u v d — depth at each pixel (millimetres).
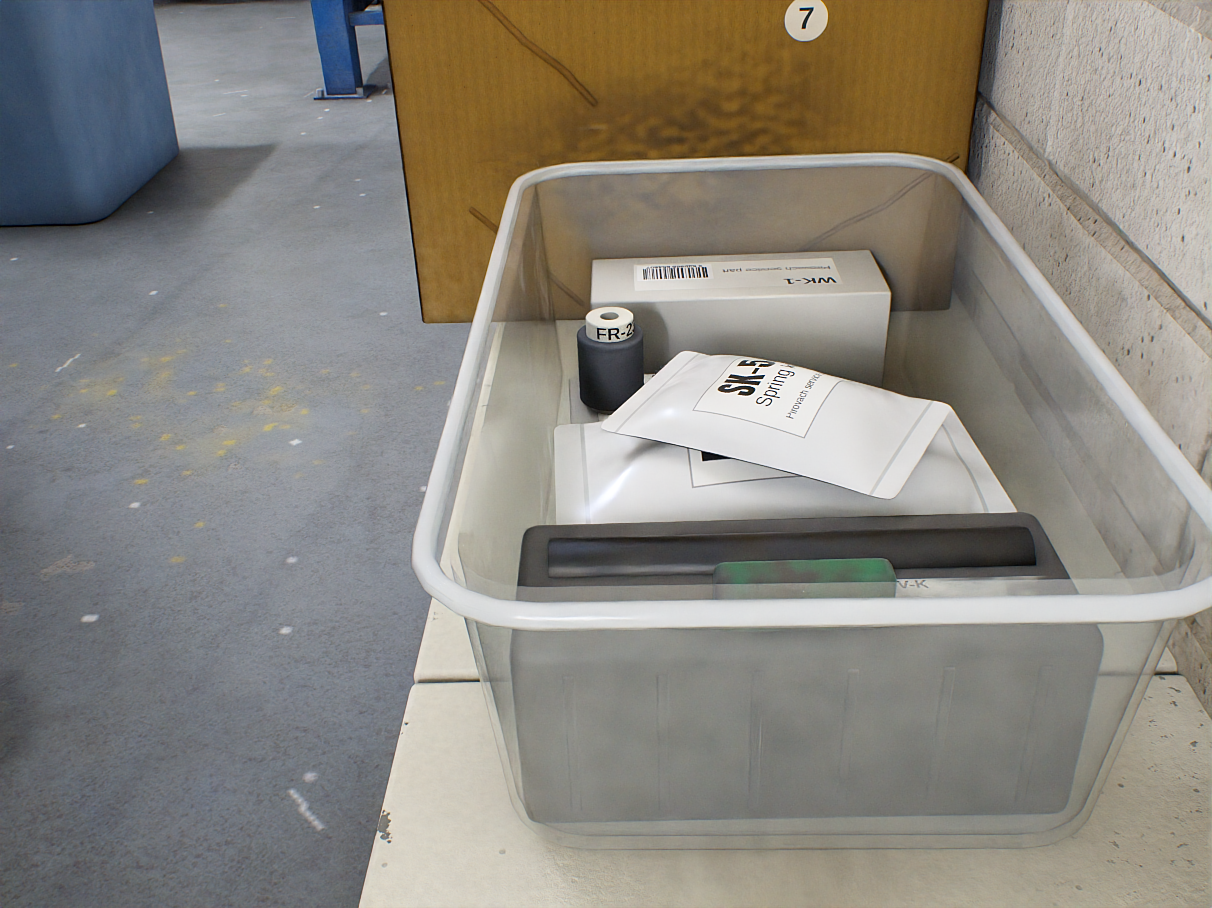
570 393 646
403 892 420
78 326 1614
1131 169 542
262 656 1003
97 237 1918
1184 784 448
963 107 747
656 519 480
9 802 873
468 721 492
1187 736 469
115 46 2019
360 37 3209
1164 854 421
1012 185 714
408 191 785
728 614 342
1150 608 337
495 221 794
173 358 1515
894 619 340
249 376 1462
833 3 717
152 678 984
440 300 825
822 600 344
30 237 1929
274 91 2722
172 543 1154
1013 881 414
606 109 754
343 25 2567
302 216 1969
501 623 347
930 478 489
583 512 489
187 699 961
